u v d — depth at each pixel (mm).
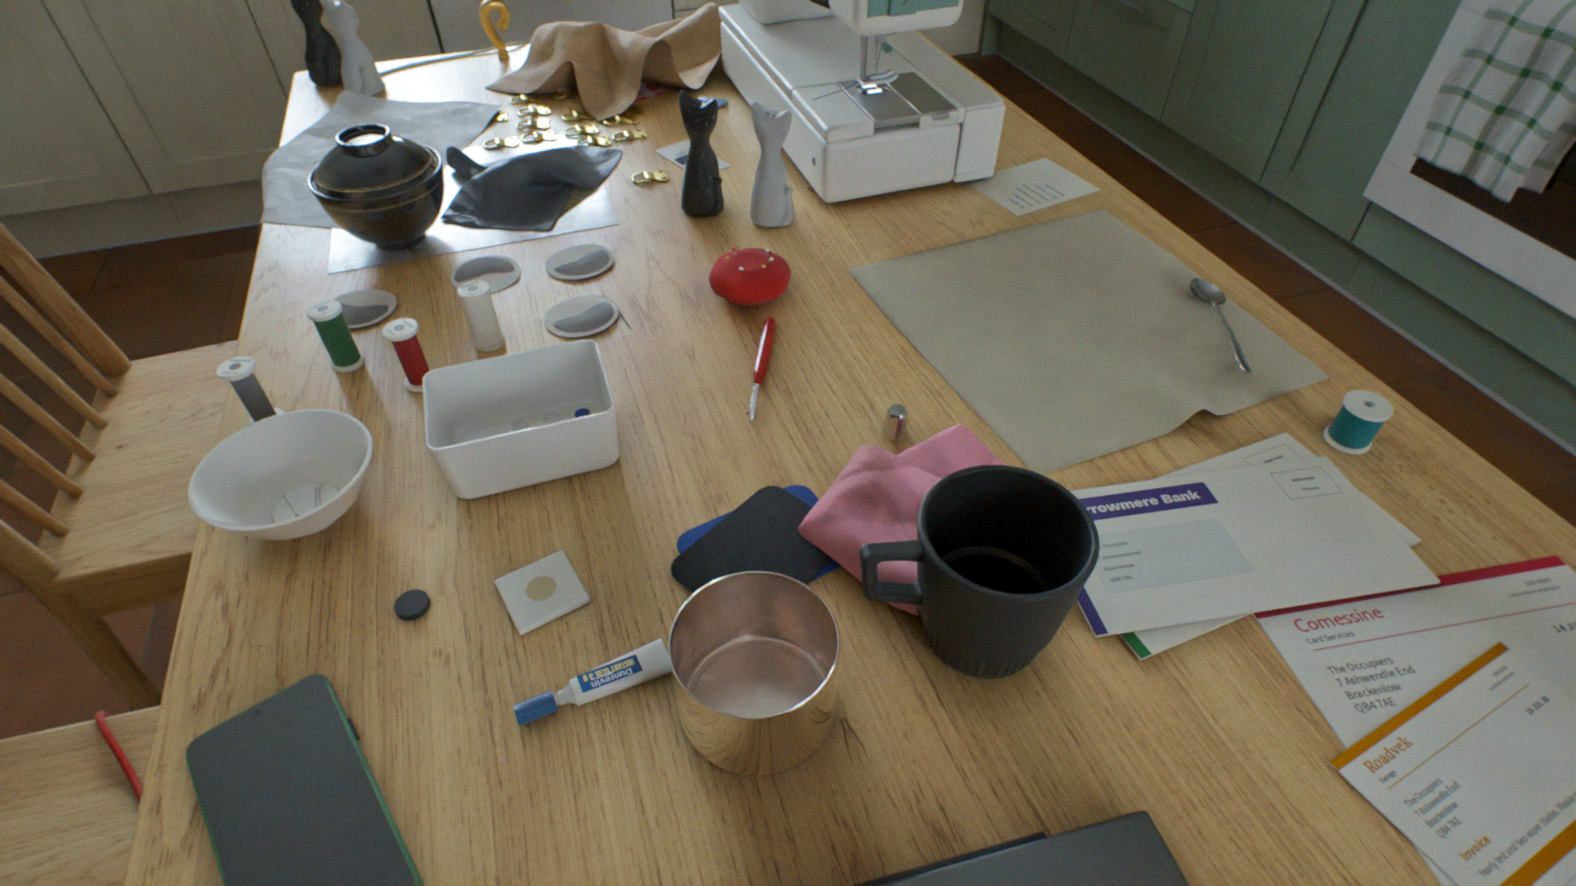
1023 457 591
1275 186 2076
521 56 1157
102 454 1026
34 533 1533
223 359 1159
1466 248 1642
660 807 419
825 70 885
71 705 1286
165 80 1993
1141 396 630
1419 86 1656
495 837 409
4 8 1816
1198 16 2180
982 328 700
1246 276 2098
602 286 751
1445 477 575
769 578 449
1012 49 3099
